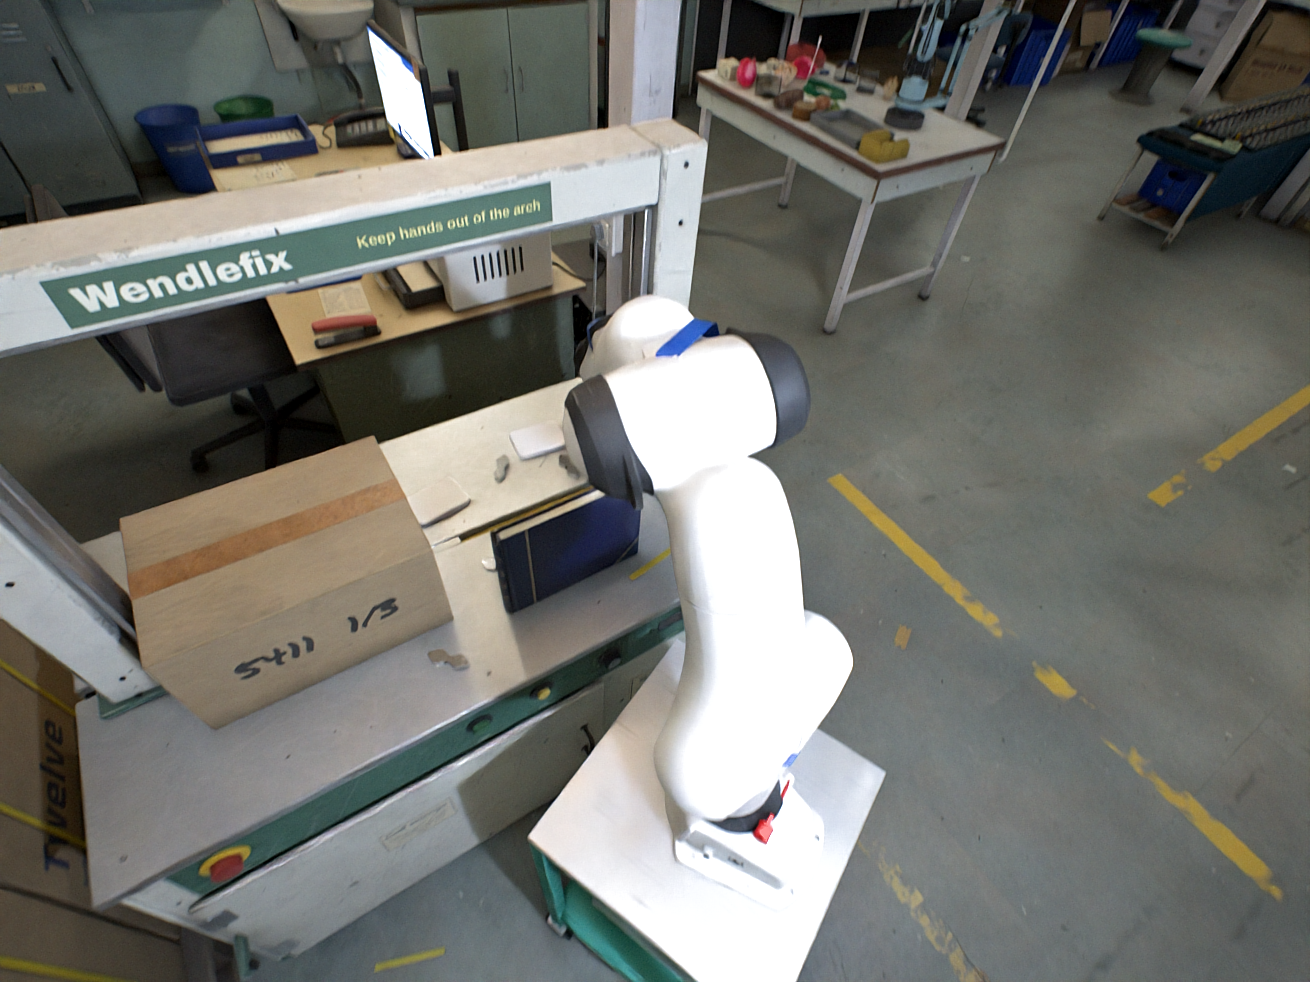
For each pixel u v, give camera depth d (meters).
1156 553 2.281
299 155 2.215
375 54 1.979
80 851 1.087
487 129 3.920
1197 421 2.790
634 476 0.526
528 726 1.144
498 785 1.249
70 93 2.928
